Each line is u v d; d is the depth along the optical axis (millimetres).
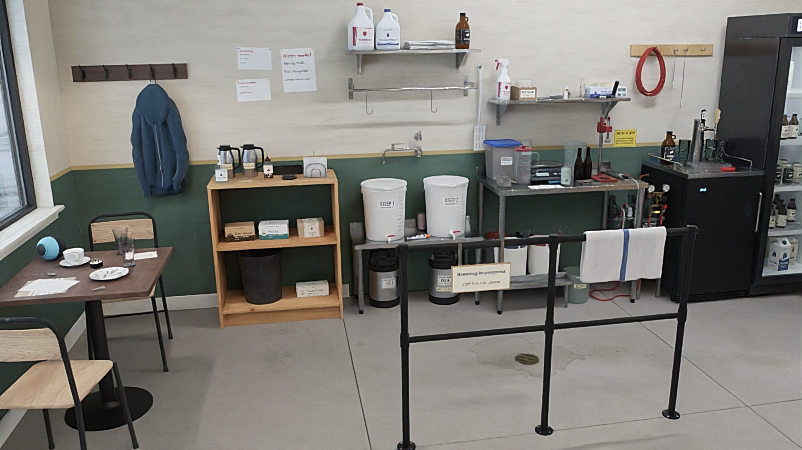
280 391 3429
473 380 3517
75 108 4088
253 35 4165
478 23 4397
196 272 4494
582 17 4512
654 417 3133
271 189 4427
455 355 3807
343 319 4351
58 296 2769
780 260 4663
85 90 4072
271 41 4194
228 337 4084
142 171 4137
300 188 4460
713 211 4336
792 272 4648
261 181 4080
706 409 3192
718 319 4243
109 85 4089
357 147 4469
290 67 4254
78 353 3883
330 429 3078
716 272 4464
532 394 3364
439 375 3576
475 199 4717
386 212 4282
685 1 4613
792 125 4433
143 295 2820
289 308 4259
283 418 3175
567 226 4902
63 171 4031
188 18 4071
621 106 4732
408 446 2919
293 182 4052
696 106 4837
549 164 4475
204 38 4118
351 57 4308
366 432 3051
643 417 3135
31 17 3639
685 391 3364
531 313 4391
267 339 4050
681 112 4828
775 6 4744
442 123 4531
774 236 4924
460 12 4357
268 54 4210
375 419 3158
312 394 3395
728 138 4697
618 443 2933
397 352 3855
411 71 4401
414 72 4406
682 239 4350
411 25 4323
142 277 2993
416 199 4639
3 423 2989
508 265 2763
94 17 3974
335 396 3373
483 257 4846
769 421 3076
